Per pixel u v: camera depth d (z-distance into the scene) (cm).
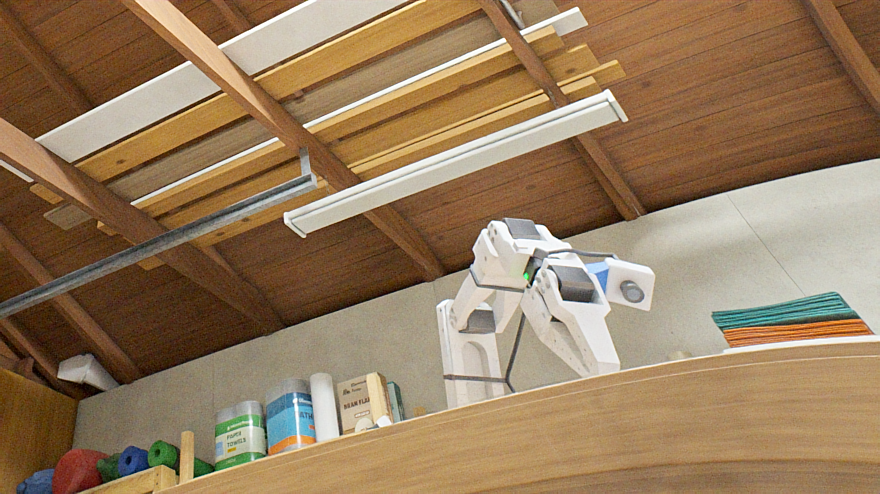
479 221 338.4
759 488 34.5
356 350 346.0
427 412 312.3
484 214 336.4
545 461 36.2
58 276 396.0
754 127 298.4
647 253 303.9
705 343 277.2
